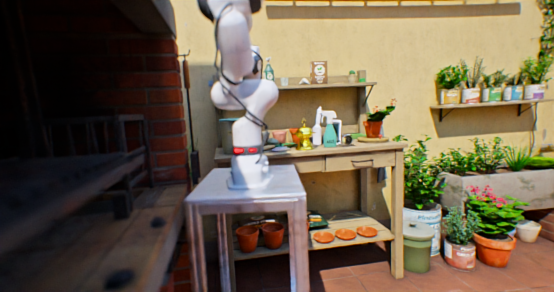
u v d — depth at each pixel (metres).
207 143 1.949
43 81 1.088
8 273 0.594
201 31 1.852
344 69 2.053
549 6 2.269
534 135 2.403
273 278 1.822
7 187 0.454
